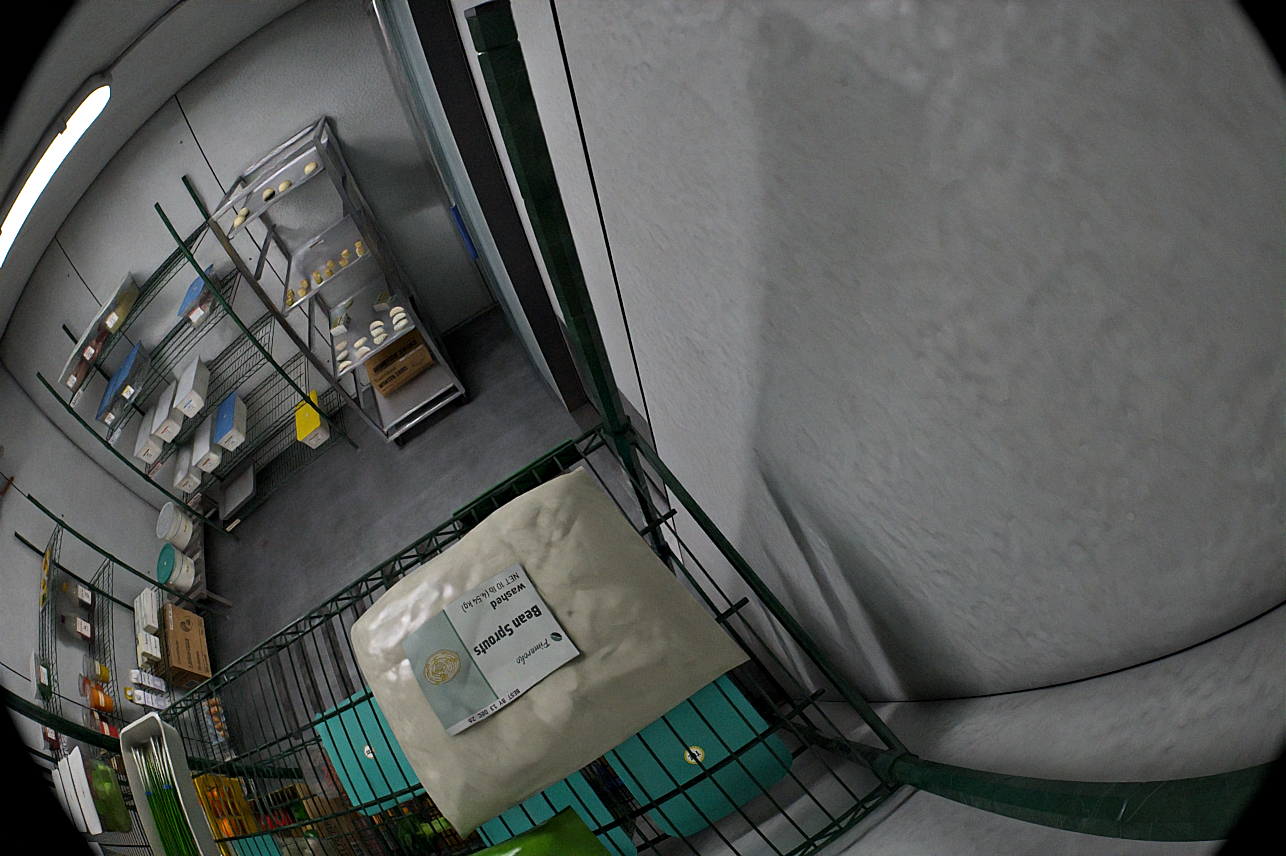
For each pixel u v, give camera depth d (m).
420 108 1.423
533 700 0.263
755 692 1.485
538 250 1.474
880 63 0.149
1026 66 0.093
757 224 0.307
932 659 0.394
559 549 0.333
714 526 0.409
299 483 2.253
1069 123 0.092
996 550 0.248
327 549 1.988
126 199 0.853
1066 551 0.187
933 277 0.203
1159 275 0.088
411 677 0.272
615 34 0.285
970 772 0.166
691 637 0.306
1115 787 0.058
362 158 1.710
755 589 0.398
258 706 1.447
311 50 1.147
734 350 0.450
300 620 0.381
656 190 0.396
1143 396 0.115
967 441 0.237
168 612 1.275
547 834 0.236
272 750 1.307
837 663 0.709
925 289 0.212
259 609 1.787
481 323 2.772
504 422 2.314
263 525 2.105
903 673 0.479
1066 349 0.148
